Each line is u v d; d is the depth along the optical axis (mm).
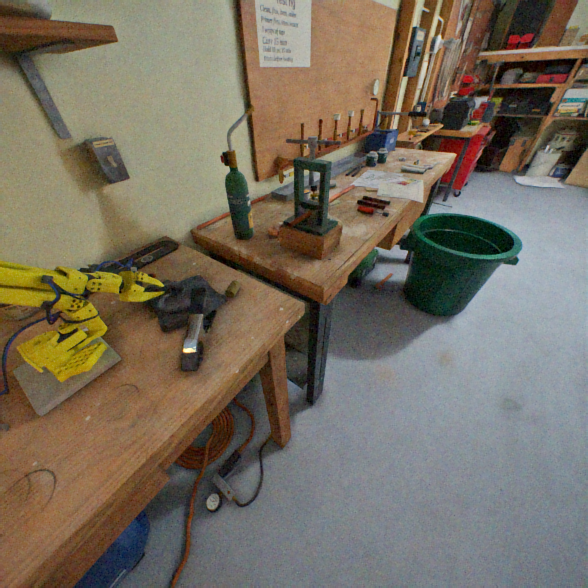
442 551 900
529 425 1207
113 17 596
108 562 702
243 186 787
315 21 1057
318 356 1036
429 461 1108
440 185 3204
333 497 1024
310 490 1044
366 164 1554
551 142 3930
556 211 2974
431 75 2310
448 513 976
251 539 938
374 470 1090
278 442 1146
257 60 913
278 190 1237
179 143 827
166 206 873
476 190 3570
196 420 432
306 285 729
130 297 524
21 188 583
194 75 784
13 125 539
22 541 307
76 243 708
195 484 1055
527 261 2227
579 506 980
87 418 418
